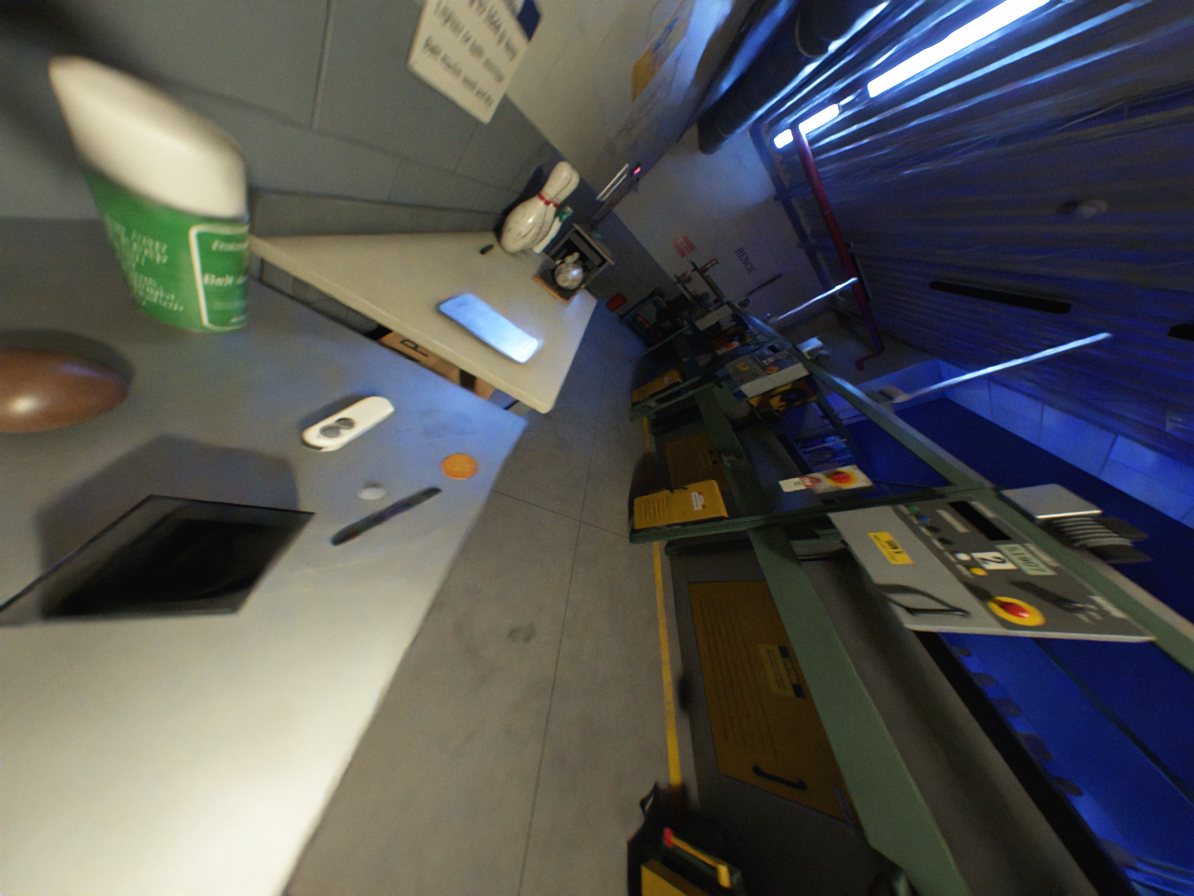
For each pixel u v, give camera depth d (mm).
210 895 143
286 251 412
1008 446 3513
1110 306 1840
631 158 2128
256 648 194
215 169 176
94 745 145
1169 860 1778
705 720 1273
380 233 582
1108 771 2039
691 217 4173
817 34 1399
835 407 4716
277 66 286
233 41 252
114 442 203
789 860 916
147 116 155
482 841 700
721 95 3219
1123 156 1373
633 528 1863
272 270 435
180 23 225
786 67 1687
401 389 388
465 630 925
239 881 149
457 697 820
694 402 3036
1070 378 2427
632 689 1202
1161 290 1566
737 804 1059
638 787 1003
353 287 458
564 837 802
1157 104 1182
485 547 1127
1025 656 2530
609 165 1748
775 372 1746
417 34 355
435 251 699
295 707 191
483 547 1122
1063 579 648
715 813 1078
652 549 1871
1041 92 1445
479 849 690
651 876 800
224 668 181
